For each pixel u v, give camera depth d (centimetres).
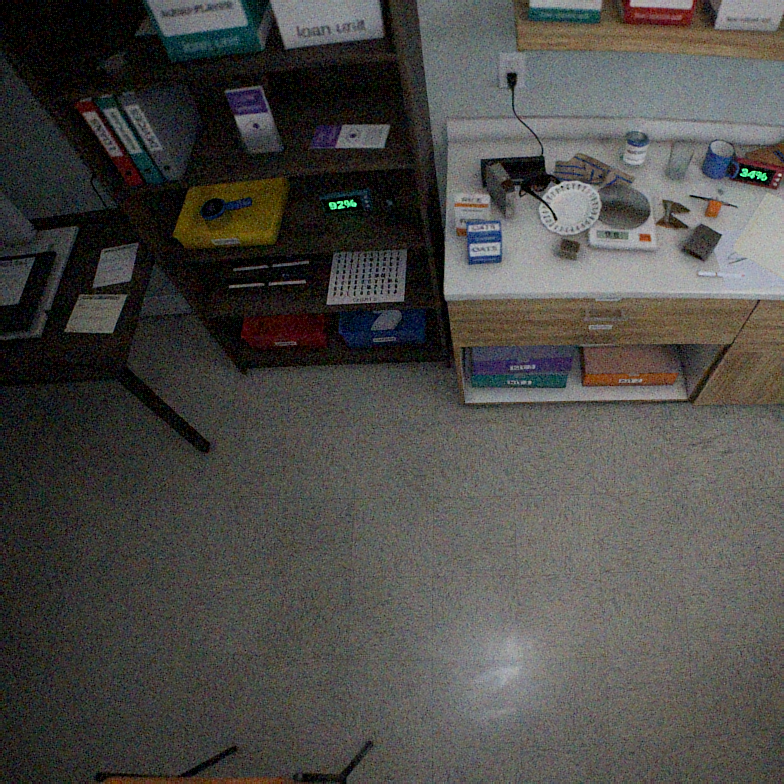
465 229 166.6
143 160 146.0
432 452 240.6
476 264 165.2
